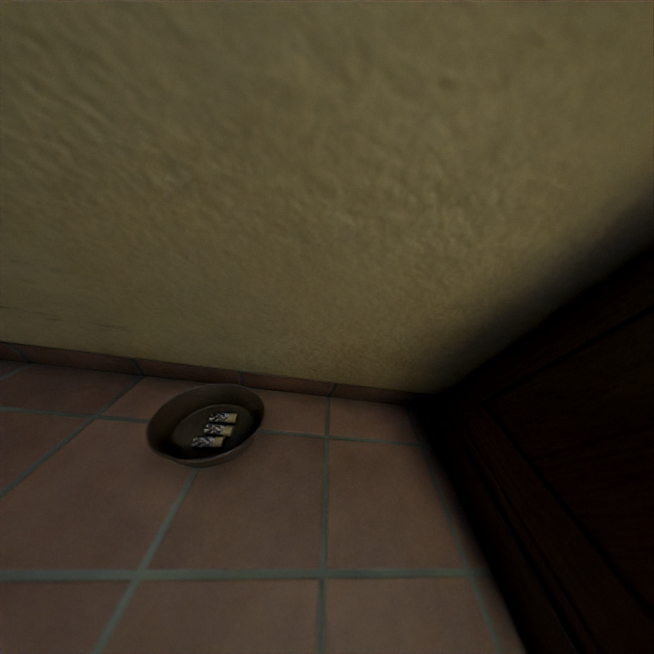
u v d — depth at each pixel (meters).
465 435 0.389
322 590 0.240
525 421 0.307
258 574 0.241
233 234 0.235
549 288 0.280
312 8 0.134
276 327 0.339
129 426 0.350
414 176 0.195
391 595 0.248
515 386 0.334
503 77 0.153
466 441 0.384
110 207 0.217
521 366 0.329
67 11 0.136
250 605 0.221
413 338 0.354
